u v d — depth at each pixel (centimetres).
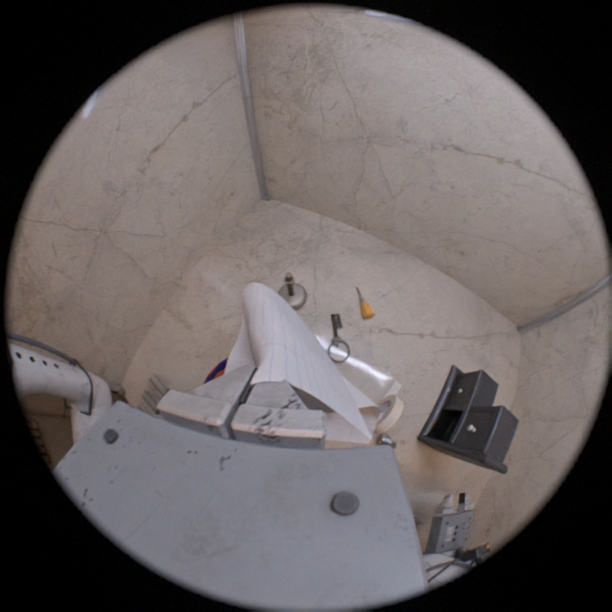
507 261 35.7
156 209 33.2
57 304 15.8
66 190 9.7
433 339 47.2
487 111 11.7
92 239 20.6
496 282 43.6
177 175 32.9
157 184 29.5
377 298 51.9
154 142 21.7
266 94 29.6
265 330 12.5
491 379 31.1
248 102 31.8
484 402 29.1
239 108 32.7
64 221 12.3
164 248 41.5
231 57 16.1
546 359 29.4
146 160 23.0
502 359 43.6
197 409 5.5
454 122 18.9
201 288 52.8
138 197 26.9
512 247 31.7
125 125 12.9
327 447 37.0
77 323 22.1
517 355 43.7
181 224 42.9
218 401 6.0
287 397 7.1
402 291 53.0
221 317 49.3
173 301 51.1
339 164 44.1
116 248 27.6
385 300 51.7
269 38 12.0
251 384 8.0
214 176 43.4
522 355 42.3
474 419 25.4
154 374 41.9
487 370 42.7
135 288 37.4
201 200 44.6
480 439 20.5
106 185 17.9
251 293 21.7
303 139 40.9
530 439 21.7
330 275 54.7
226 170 45.7
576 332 18.2
